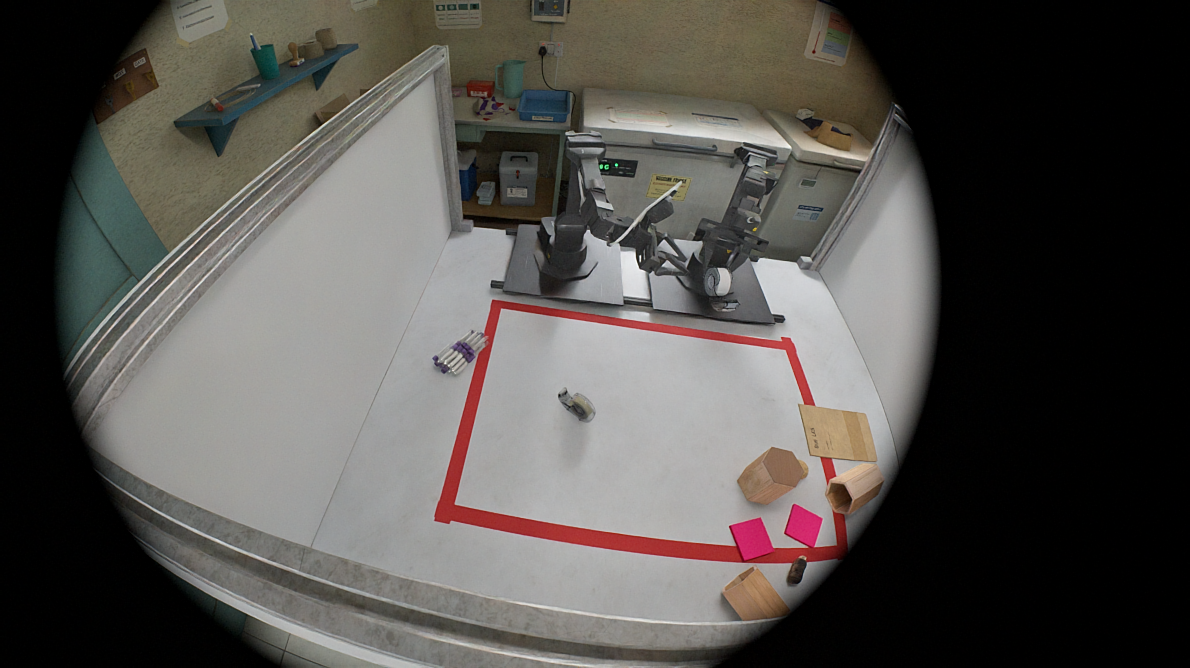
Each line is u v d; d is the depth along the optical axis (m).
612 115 1.962
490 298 1.237
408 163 1.014
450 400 0.978
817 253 1.282
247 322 0.522
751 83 2.182
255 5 1.088
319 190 0.652
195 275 0.387
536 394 0.987
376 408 0.963
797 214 2.014
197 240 0.408
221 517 0.206
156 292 0.347
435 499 0.805
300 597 0.179
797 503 0.759
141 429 0.364
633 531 0.749
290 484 0.652
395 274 1.022
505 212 2.541
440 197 1.318
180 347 0.414
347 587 0.184
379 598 0.181
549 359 1.064
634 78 2.314
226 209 0.452
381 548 0.733
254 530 0.203
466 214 2.558
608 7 2.061
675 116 1.969
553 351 1.083
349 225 0.765
